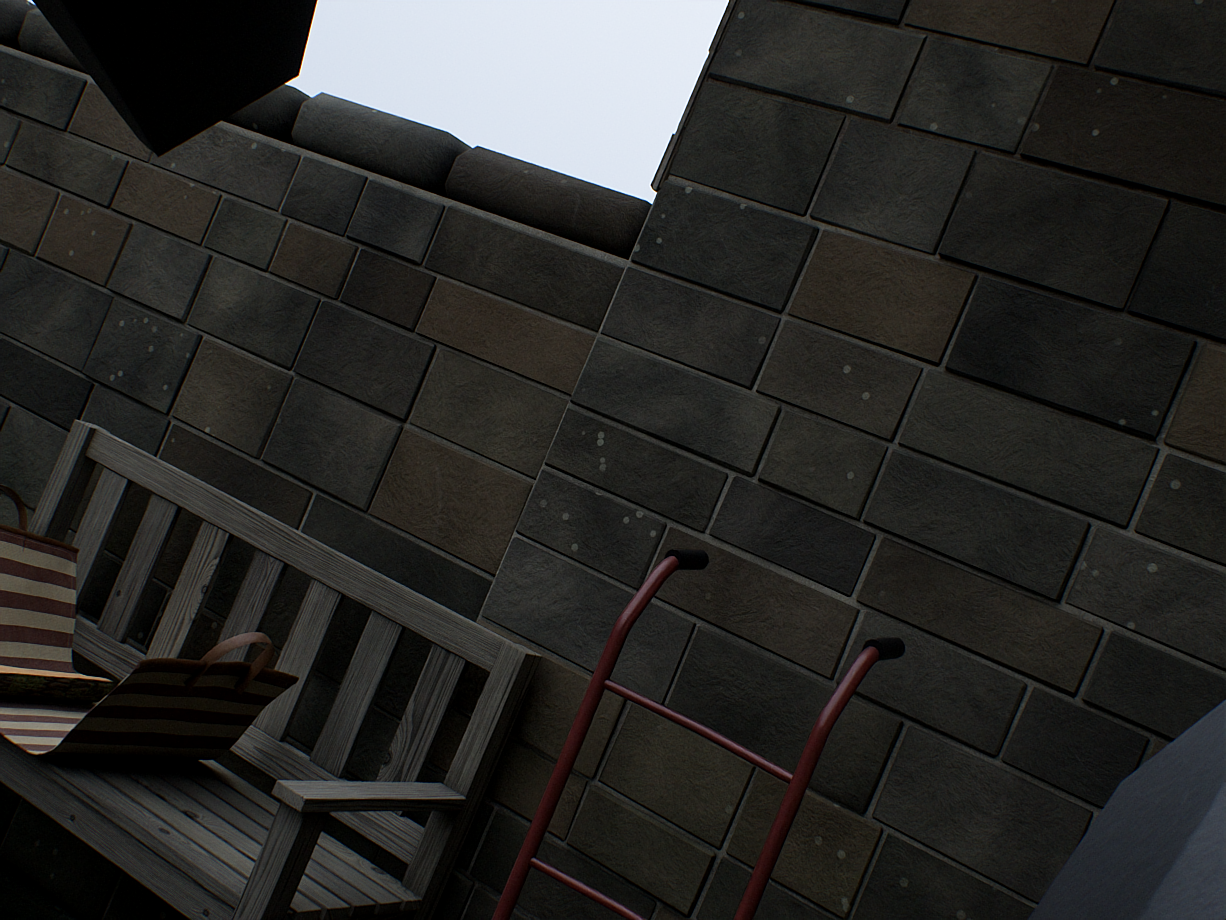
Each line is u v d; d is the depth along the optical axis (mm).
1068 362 2317
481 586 2746
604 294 2743
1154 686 2173
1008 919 2207
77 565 3079
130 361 3246
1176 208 2292
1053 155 2392
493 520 2757
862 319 2490
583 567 2643
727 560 2517
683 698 2502
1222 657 2146
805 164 2594
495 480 2770
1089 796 2185
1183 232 2280
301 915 2278
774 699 2429
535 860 2294
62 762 2479
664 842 2464
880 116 2545
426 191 2984
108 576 3163
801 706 2406
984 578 2321
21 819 3133
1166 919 55
